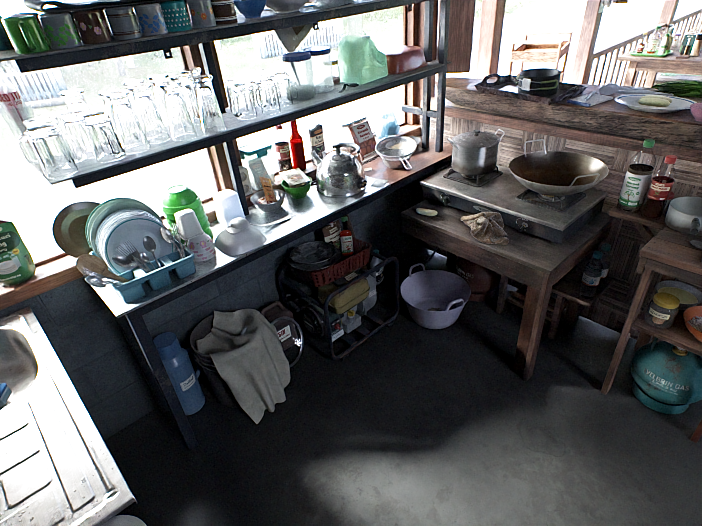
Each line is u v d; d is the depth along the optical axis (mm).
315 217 1854
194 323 2026
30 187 4410
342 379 2118
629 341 2188
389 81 1900
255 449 1848
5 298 1485
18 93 1268
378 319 2388
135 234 1520
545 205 1862
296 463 1783
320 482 1712
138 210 1550
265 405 1999
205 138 1447
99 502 943
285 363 2034
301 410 1990
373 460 1769
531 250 1804
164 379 1642
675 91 1842
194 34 1319
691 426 1801
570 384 2002
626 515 1546
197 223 1581
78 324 1679
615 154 1884
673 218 1627
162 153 1382
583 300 2002
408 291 2465
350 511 1615
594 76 3975
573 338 2229
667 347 1805
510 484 1655
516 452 1755
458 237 1947
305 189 1977
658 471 1662
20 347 1477
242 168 1908
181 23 1303
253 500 1676
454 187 2081
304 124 5502
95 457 1026
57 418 1128
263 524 1602
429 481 1684
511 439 1801
